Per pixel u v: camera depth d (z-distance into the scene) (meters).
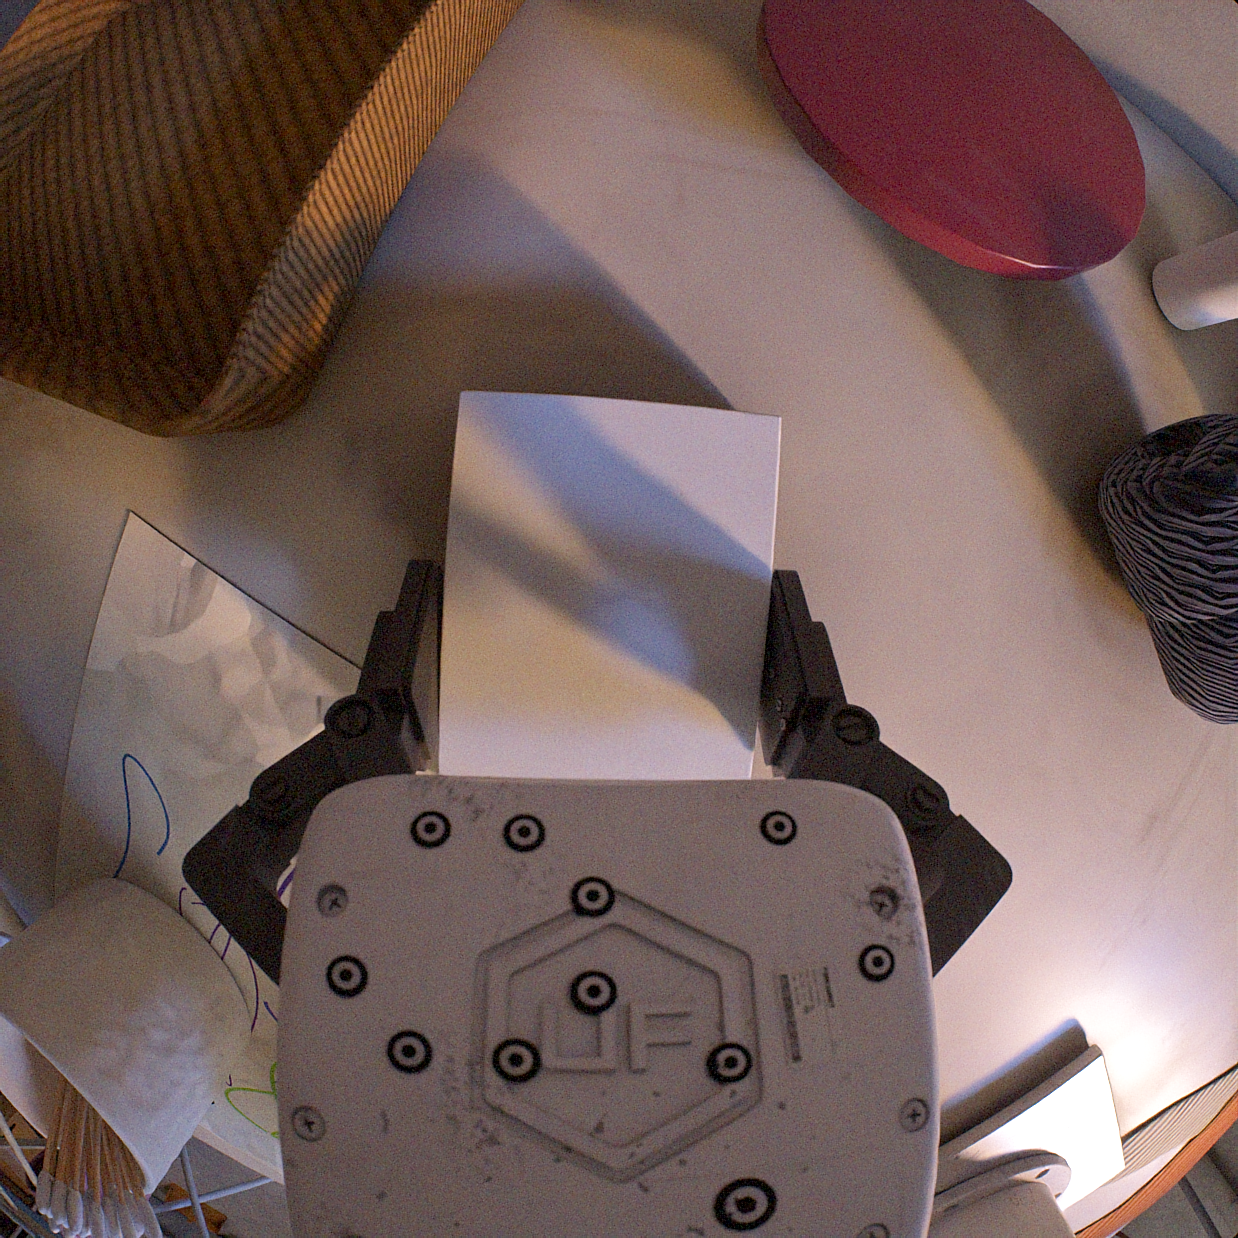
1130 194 0.120
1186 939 0.200
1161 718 0.185
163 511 0.181
